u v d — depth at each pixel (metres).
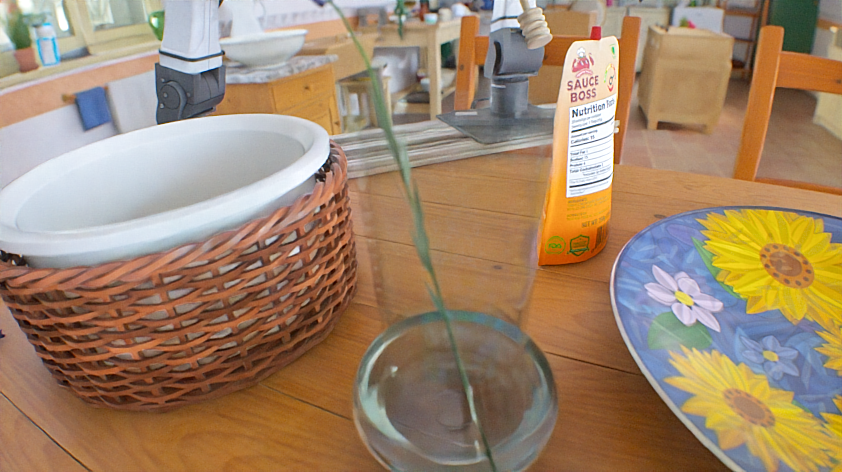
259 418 0.275
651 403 0.266
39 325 0.249
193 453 0.253
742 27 4.884
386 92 3.382
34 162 1.405
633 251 0.342
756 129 0.775
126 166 0.410
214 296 0.254
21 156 1.357
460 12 3.841
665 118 3.218
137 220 0.230
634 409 0.264
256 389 0.297
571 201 0.378
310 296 0.310
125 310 0.242
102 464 0.245
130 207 0.423
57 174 0.351
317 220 0.309
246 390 0.296
